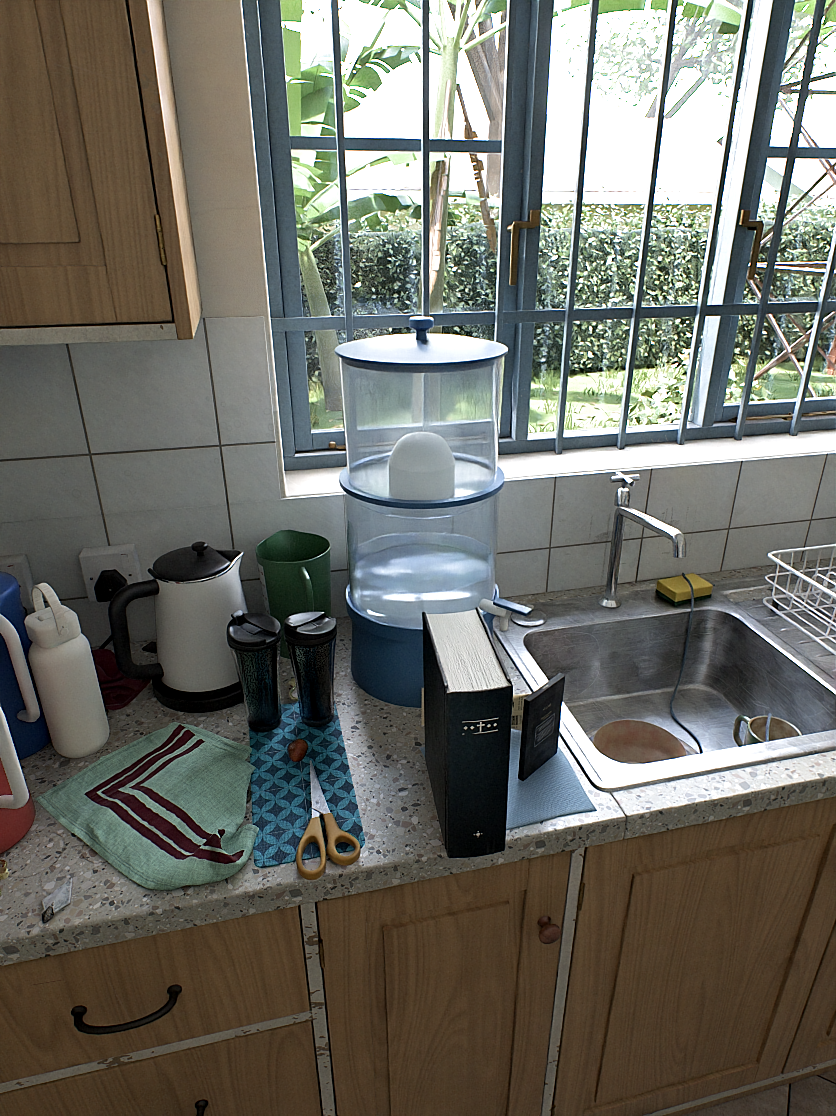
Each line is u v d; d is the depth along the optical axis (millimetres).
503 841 847
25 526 1155
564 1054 1151
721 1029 1239
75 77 696
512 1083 1151
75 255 765
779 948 1174
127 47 696
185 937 851
